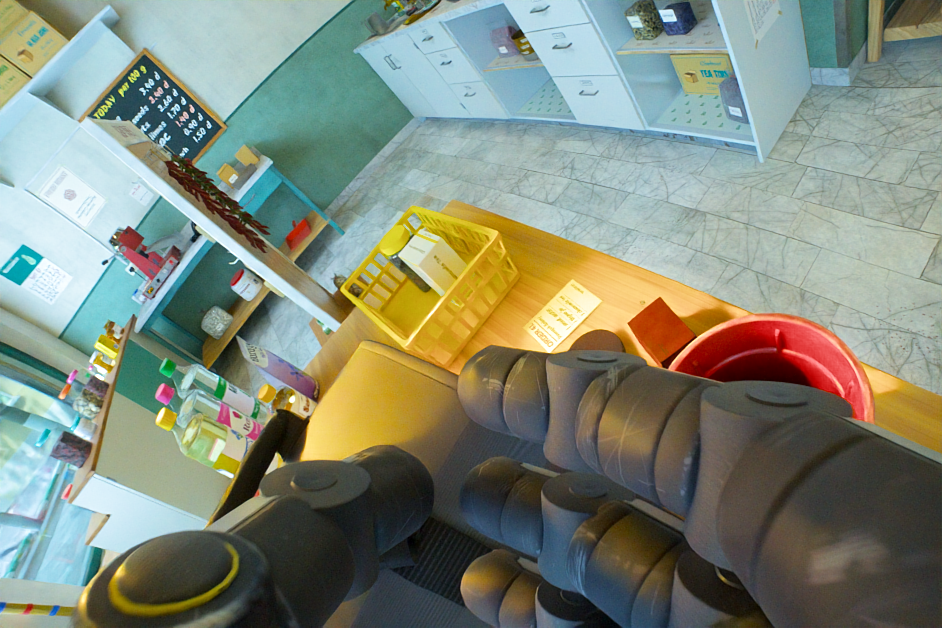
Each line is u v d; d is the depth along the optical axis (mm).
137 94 2703
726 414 56
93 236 2870
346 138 3734
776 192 1494
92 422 1894
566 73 2024
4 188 2452
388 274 946
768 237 1422
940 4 1342
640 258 1710
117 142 1215
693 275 1528
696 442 62
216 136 3137
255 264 1633
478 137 3138
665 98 1966
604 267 681
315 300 2031
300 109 3436
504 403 100
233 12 2853
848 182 1325
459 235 844
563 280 715
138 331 2838
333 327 1900
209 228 1492
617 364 87
